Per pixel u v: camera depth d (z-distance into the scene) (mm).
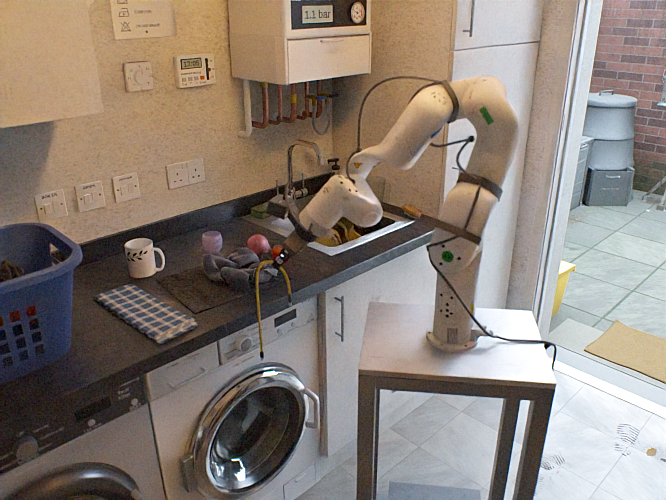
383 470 2199
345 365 1968
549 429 2393
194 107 1928
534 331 1407
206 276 1706
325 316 1818
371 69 2159
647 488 2091
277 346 1747
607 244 4145
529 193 2502
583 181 4805
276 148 2230
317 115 2200
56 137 1642
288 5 1713
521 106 2303
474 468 2201
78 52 1318
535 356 1310
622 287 3540
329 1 1816
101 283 1680
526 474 1331
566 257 3948
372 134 2253
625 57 5031
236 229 2058
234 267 1675
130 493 1451
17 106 1261
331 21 1845
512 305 2738
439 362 1294
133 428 1455
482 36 1973
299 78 1824
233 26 1899
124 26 1680
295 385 1787
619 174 4776
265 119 2019
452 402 2564
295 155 2309
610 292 3479
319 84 2145
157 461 1543
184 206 2014
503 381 1235
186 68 1834
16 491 1283
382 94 2157
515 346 1349
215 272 1662
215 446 2034
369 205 1269
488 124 1094
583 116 2500
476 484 2128
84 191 1738
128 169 1827
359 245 1916
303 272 1734
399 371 1265
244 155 2132
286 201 1257
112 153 1774
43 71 1277
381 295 1997
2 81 1225
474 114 1097
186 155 1960
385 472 2190
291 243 1271
